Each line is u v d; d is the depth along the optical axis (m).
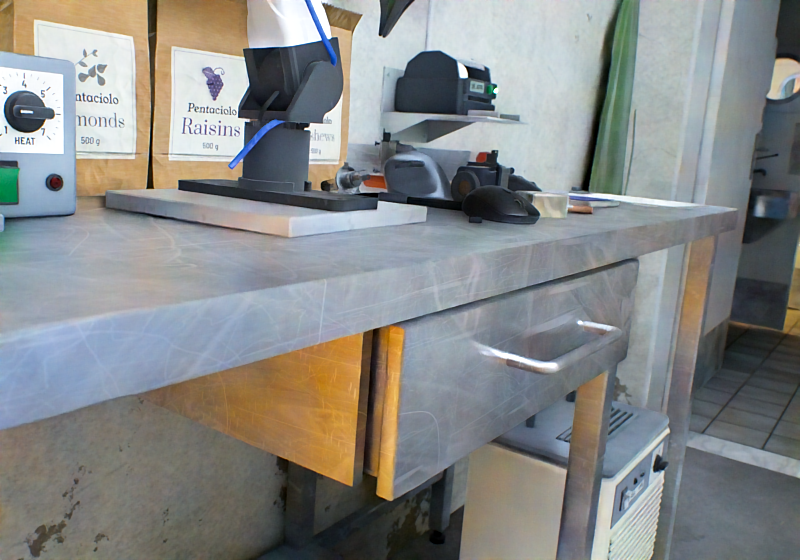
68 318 0.297
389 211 0.683
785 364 3.717
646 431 1.285
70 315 0.301
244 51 0.691
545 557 1.190
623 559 1.224
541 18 1.922
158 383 0.334
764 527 2.018
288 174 0.678
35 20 0.689
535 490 1.188
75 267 0.398
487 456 1.234
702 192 2.628
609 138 2.326
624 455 1.177
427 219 0.781
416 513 1.812
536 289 0.663
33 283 0.353
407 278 0.489
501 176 0.937
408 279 0.491
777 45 3.953
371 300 0.460
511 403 0.654
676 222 1.028
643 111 2.506
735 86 2.745
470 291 0.565
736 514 2.082
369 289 0.456
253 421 0.585
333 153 1.070
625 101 2.341
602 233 0.787
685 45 2.407
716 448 2.549
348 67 1.072
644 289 2.566
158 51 0.823
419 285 0.503
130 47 0.778
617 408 1.377
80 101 0.737
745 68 2.845
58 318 0.296
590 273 0.773
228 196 0.693
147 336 0.325
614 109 2.324
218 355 0.362
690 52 2.400
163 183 0.856
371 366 0.529
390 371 0.502
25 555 0.965
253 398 0.582
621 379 2.647
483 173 0.923
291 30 0.650
